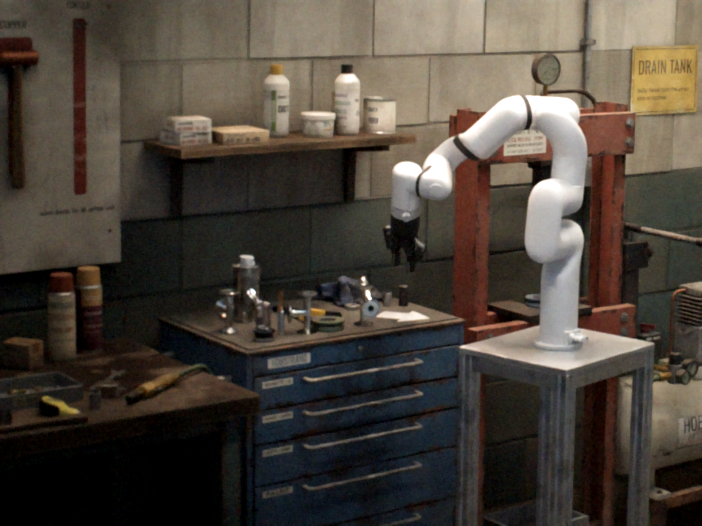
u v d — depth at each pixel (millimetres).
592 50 5341
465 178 4681
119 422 3613
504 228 5184
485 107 5078
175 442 4373
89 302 4143
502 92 5115
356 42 4736
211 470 4237
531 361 4090
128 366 4049
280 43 4571
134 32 4279
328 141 4466
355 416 4298
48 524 4280
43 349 4179
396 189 4269
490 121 4195
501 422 5273
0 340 4120
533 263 5279
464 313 4726
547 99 4273
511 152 4663
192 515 4332
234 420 3854
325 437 4243
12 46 4026
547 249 4121
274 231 4634
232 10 4462
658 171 5596
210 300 4526
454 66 4981
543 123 4132
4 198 4059
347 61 4726
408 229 4320
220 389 3879
